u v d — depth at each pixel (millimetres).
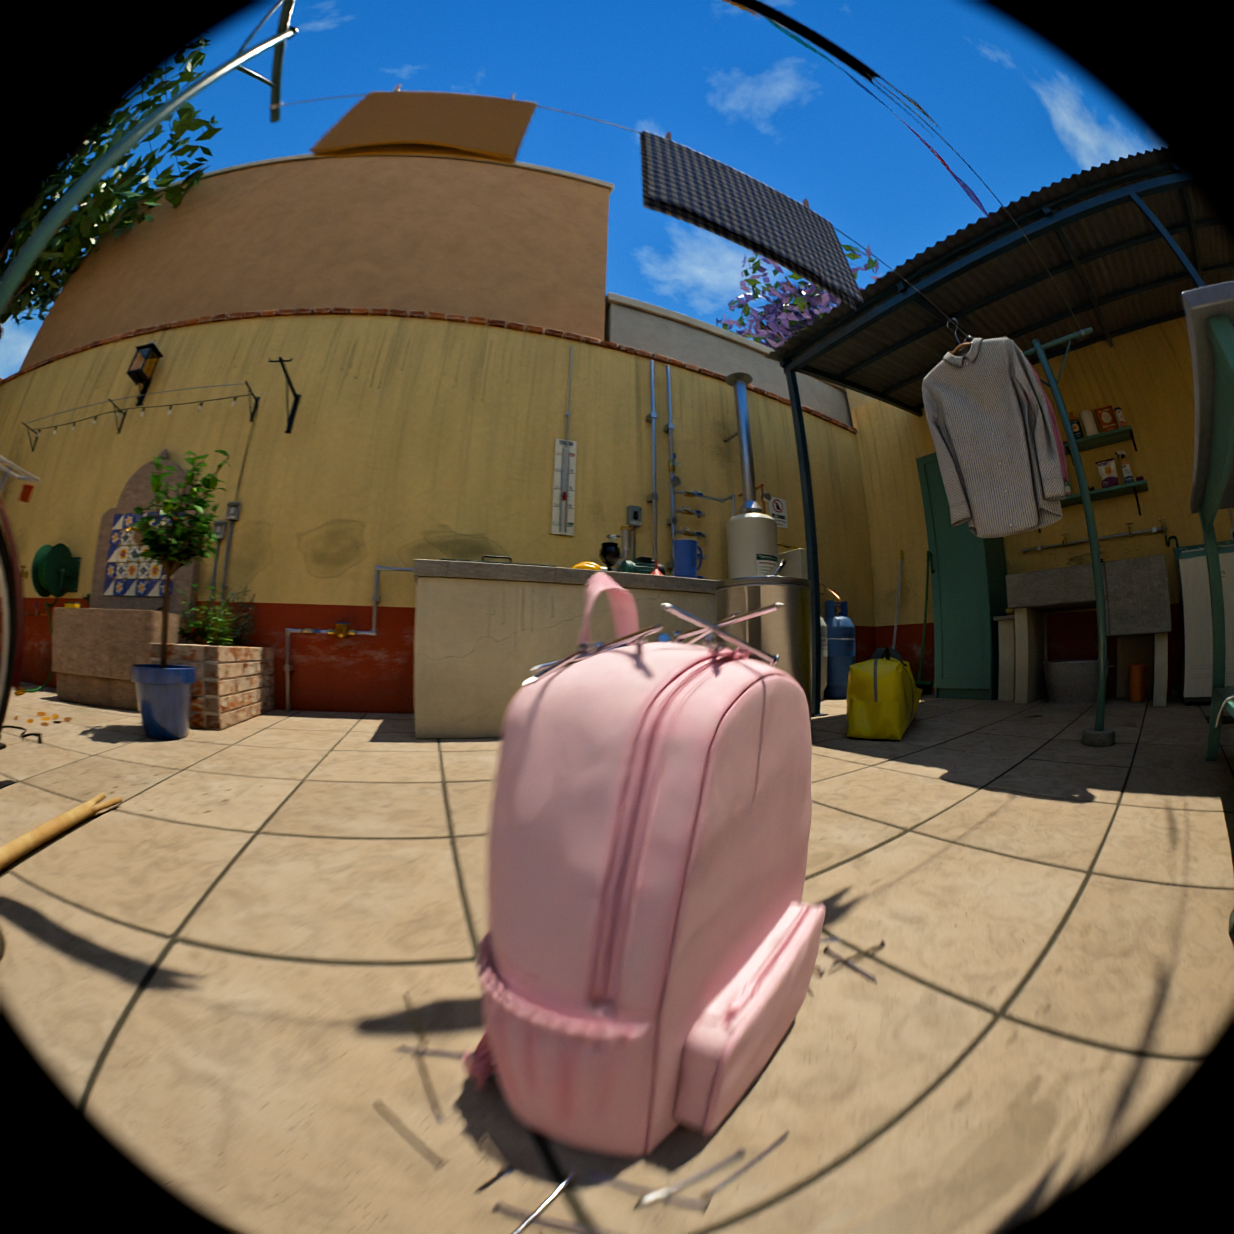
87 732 846
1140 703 1452
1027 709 1963
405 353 2494
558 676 275
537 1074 169
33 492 1168
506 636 1915
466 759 1457
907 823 781
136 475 1637
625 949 182
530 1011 180
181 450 1857
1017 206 840
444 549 2583
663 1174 139
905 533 3719
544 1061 169
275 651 2144
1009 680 2403
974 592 2671
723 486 3411
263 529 2132
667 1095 175
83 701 1206
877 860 646
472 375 2678
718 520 3368
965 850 602
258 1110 108
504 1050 185
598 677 254
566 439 2890
